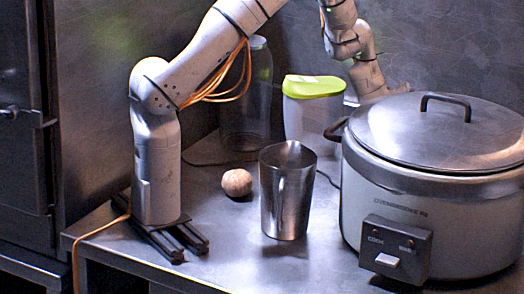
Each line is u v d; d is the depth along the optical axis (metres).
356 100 2.553
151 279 2.058
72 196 2.192
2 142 2.140
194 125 2.574
